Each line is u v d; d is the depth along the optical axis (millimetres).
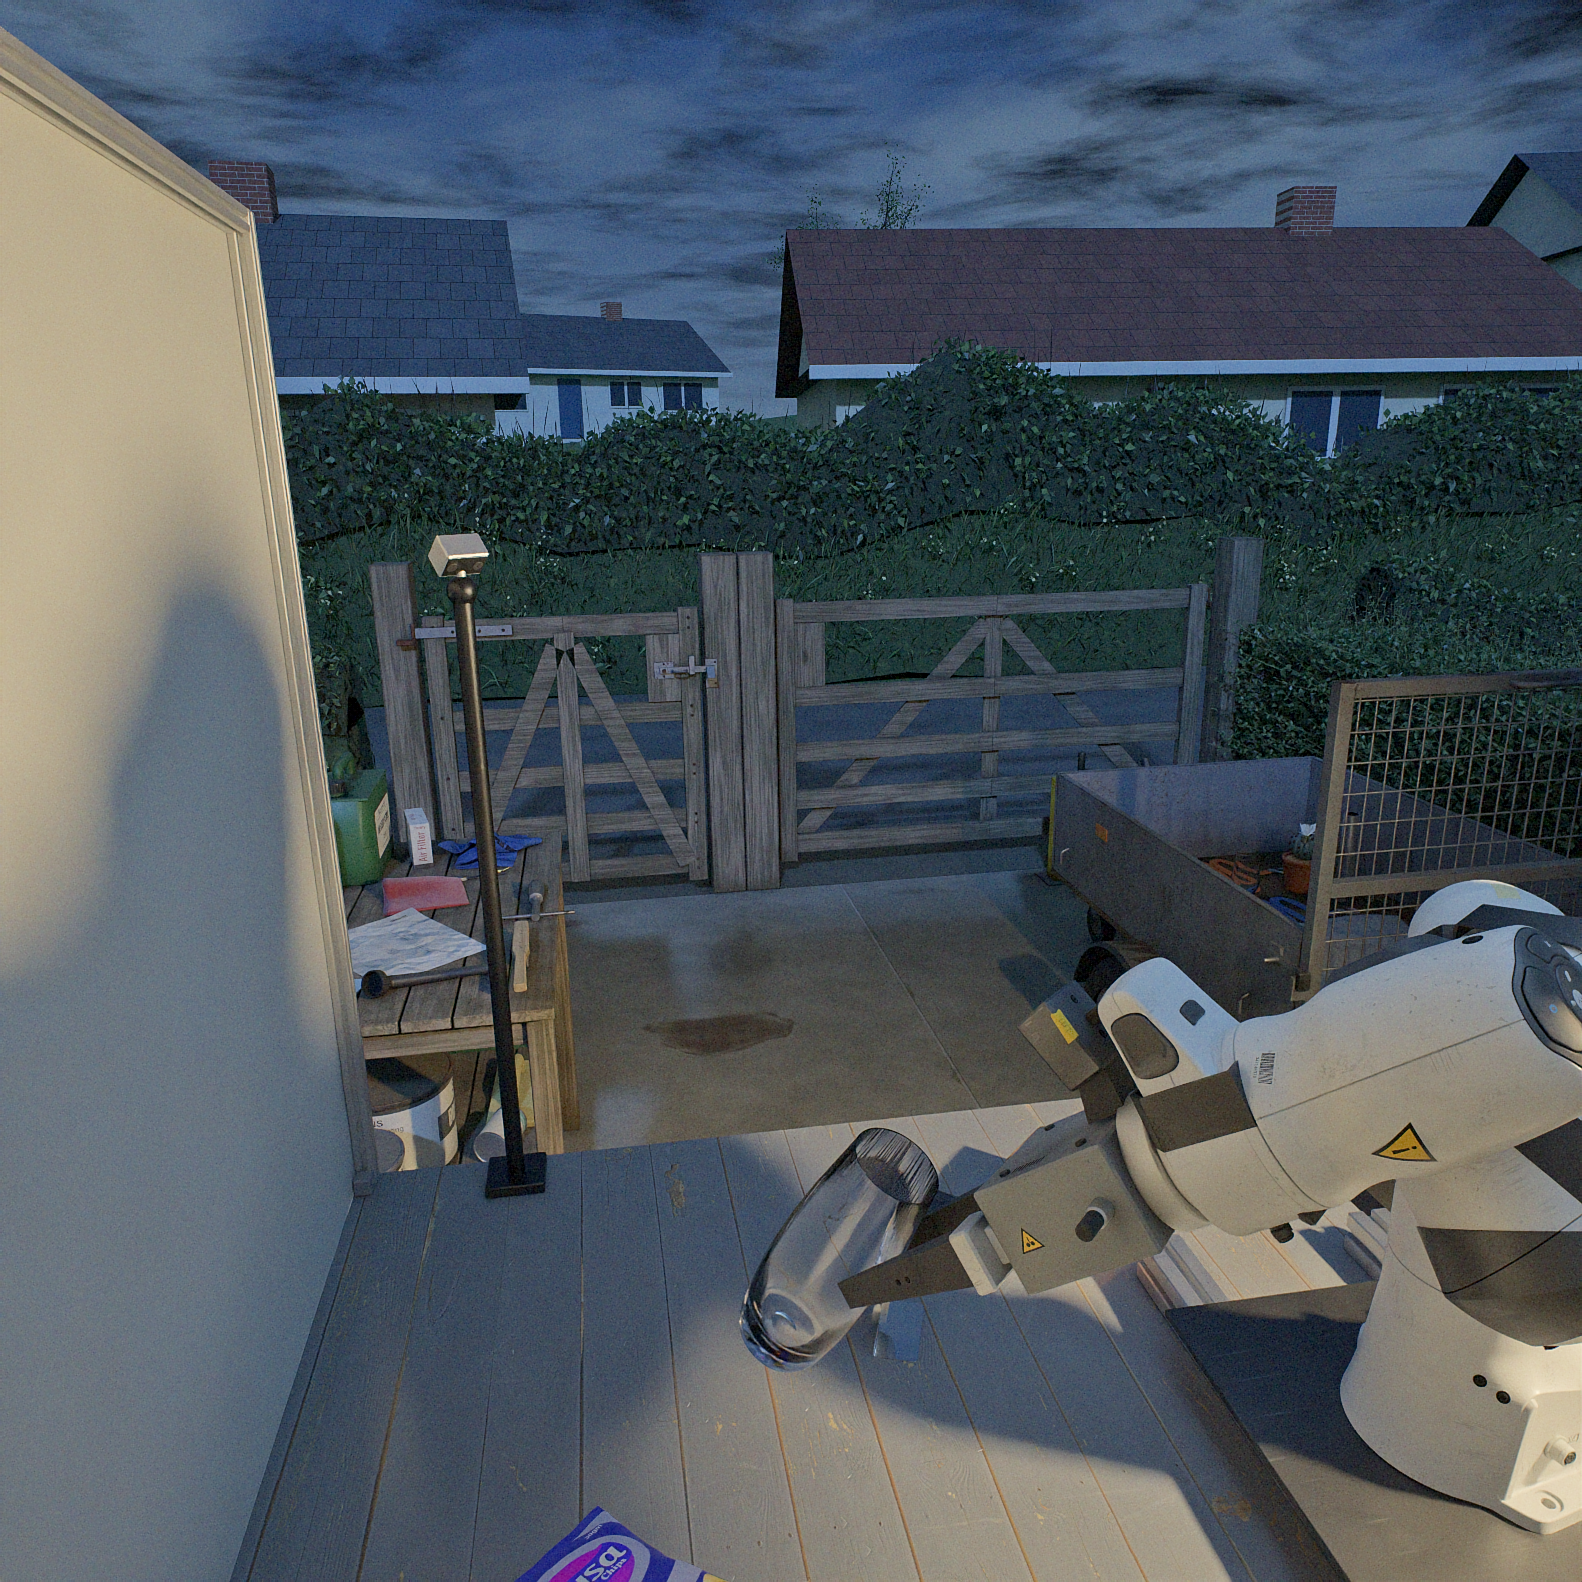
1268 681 4545
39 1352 564
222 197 906
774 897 4472
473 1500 855
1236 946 2545
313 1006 1102
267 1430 894
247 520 988
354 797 2420
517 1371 976
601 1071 3219
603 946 4047
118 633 709
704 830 4418
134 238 774
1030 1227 576
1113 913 3151
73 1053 618
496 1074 2735
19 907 571
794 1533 825
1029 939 4047
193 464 862
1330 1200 511
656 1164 1260
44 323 637
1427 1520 774
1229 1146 516
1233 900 2545
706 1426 918
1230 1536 817
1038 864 4784
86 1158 625
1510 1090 456
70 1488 586
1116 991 549
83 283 690
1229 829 3618
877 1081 3145
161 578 785
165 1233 724
